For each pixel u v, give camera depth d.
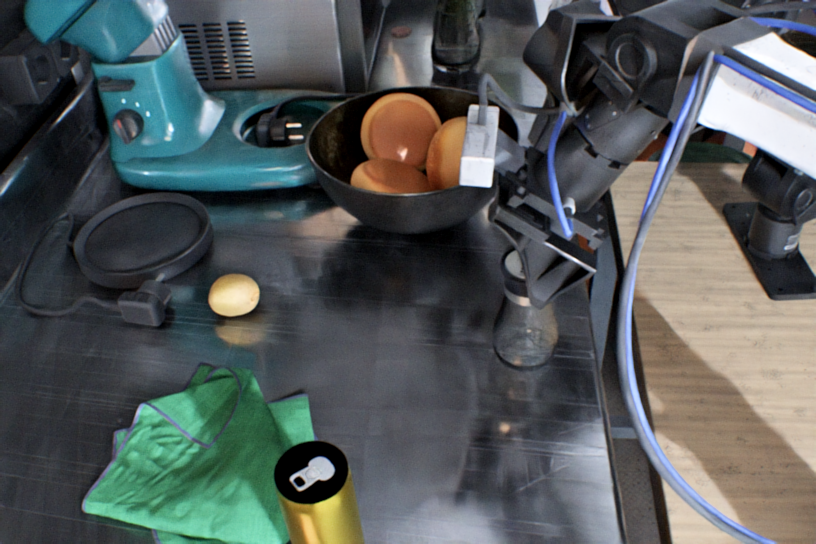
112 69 0.953
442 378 0.748
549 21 0.582
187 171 0.986
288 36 1.125
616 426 1.568
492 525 0.623
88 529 0.636
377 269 0.880
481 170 0.582
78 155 1.063
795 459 0.757
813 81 0.434
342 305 0.837
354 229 0.941
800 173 0.864
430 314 0.818
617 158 0.579
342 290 0.856
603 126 0.568
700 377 0.848
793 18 0.709
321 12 1.098
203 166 0.985
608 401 1.797
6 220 0.891
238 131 1.051
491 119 0.625
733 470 0.752
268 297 0.853
